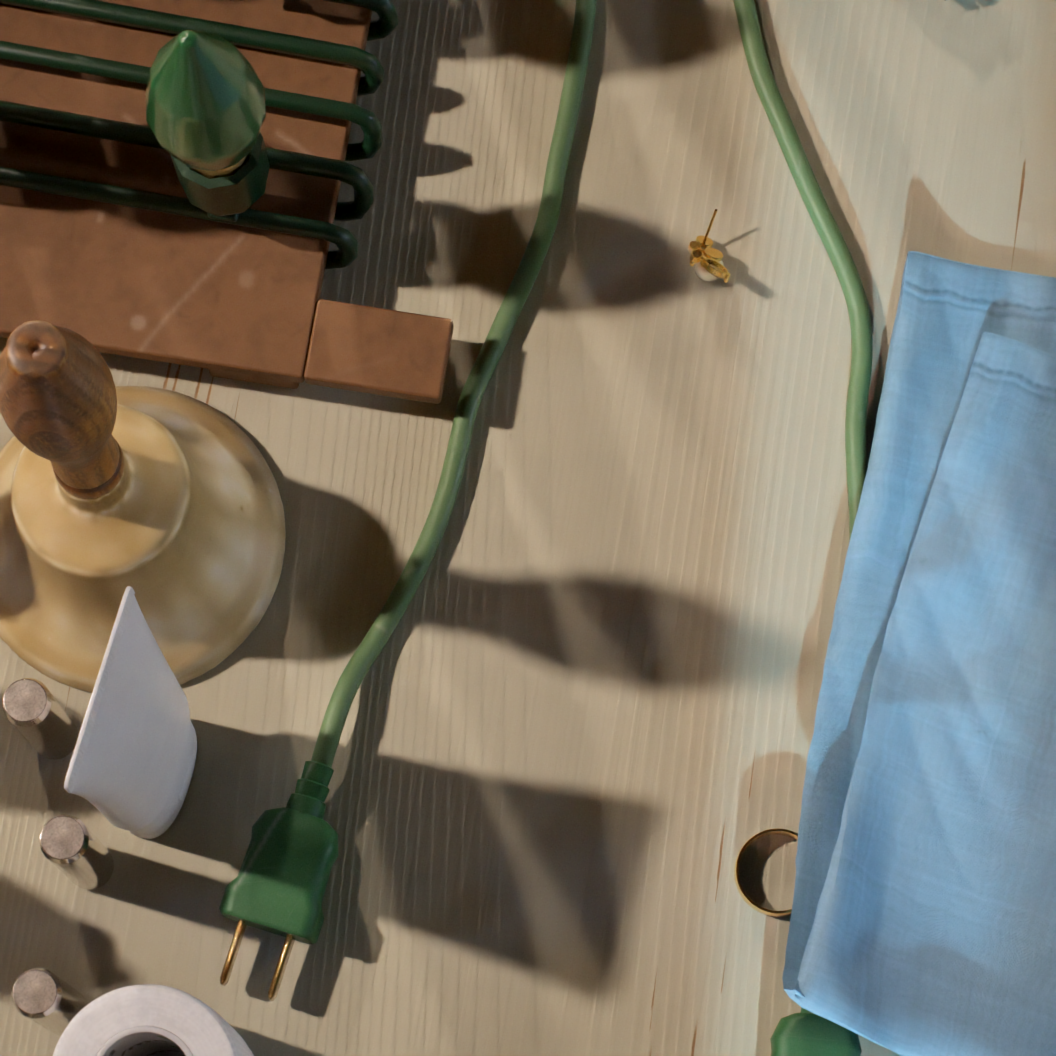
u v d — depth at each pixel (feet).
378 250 2.720
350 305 2.641
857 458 2.656
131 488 2.461
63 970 2.569
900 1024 2.510
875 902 2.543
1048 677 2.614
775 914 2.563
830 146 2.743
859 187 2.734
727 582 2.648
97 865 2.505
